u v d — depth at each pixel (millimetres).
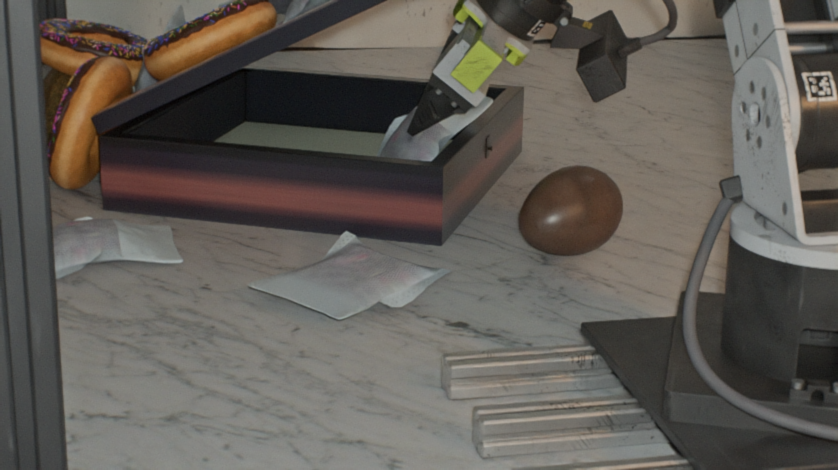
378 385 842
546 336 912
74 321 924
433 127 1167
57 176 1140
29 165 587
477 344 899
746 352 765
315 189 1076
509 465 755
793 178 731
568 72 1586
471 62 1081
